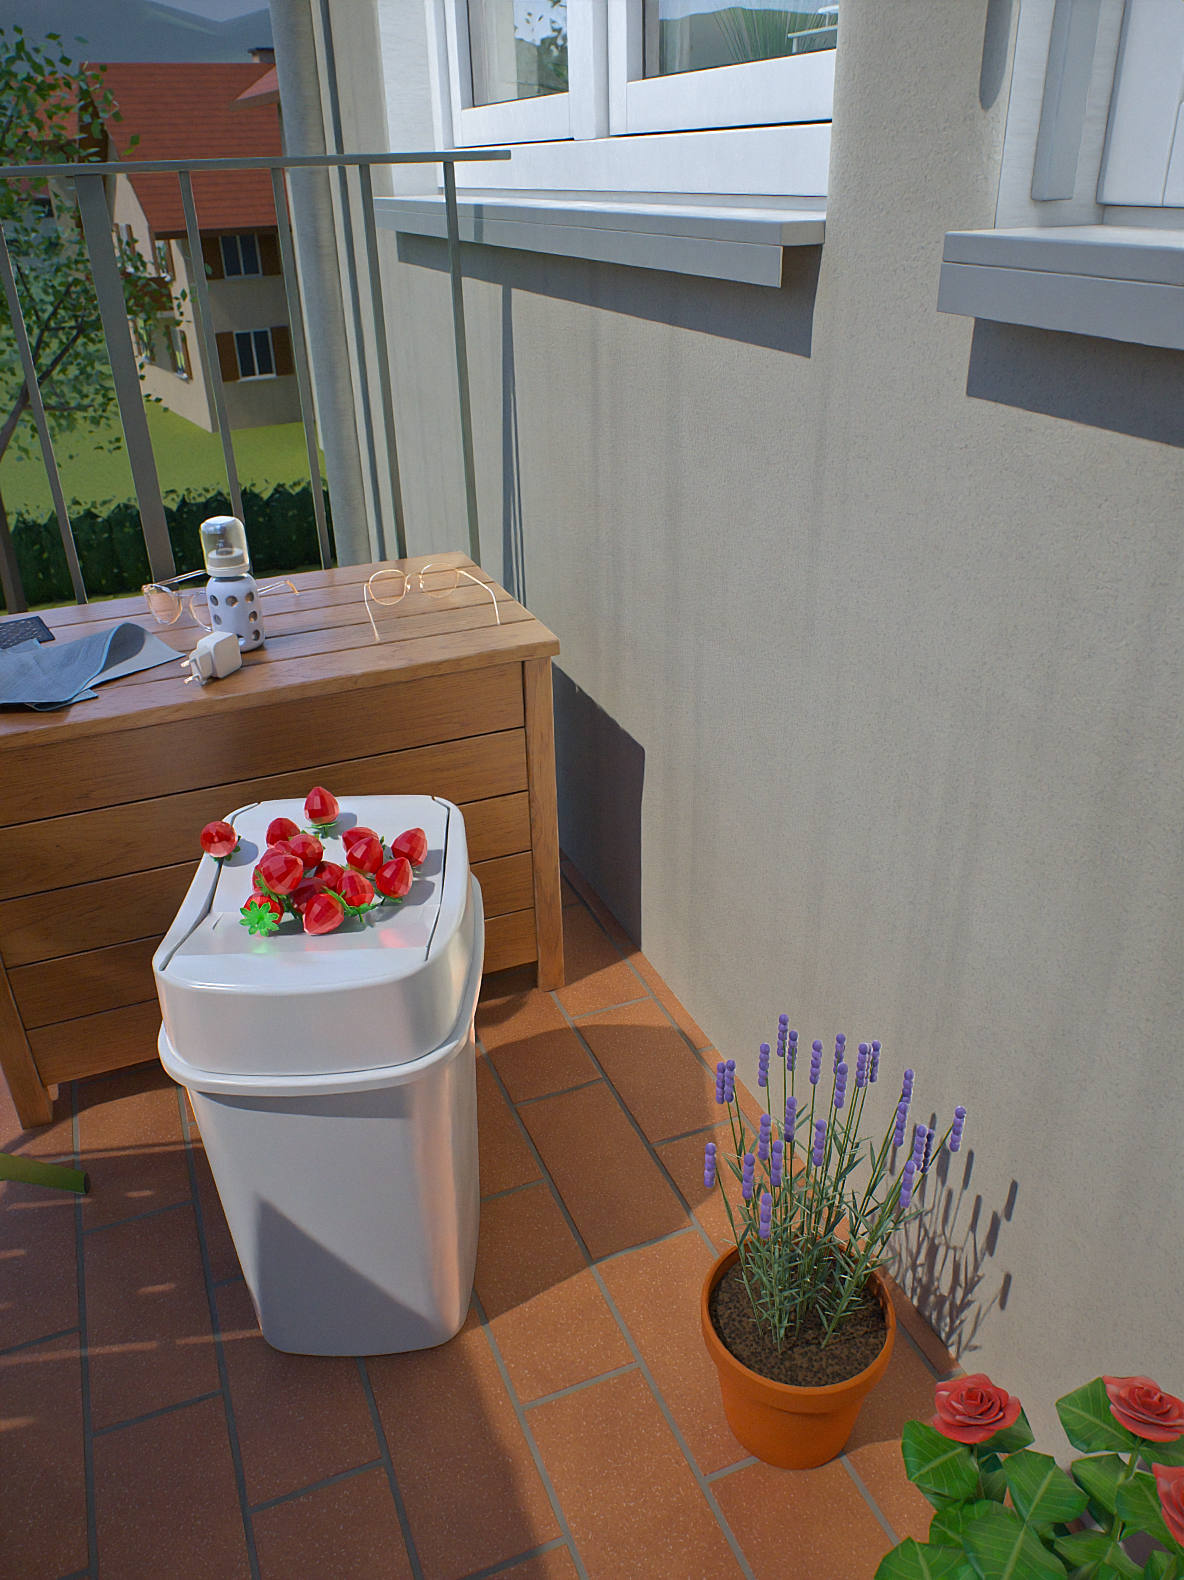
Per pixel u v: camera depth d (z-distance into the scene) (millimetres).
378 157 1461
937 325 832
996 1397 696
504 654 1335
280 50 2237
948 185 793
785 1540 948
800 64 1076
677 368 1212
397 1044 915
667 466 1279
